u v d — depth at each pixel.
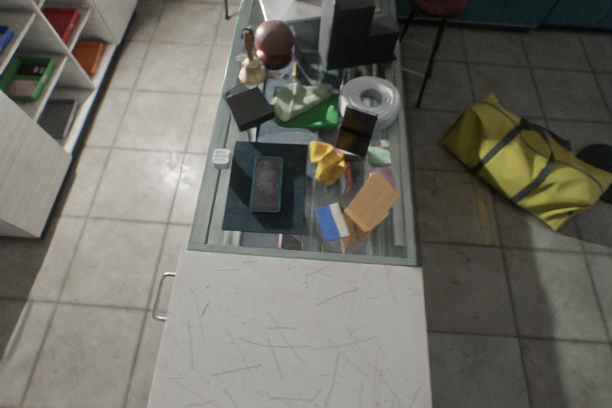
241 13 1.186
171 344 0.727
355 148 0.914
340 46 0.988
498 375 1.567
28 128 1.583
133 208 1.877
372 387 0.701
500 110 1.795
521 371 1.576
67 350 1.567
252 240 1.298
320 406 0.685
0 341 1.576
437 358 1.593
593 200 1.611
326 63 1.048
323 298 0.776
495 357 1.600
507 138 1.758
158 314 1.646
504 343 1.627
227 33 2.476
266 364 0.715
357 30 0.949
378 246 1.820
